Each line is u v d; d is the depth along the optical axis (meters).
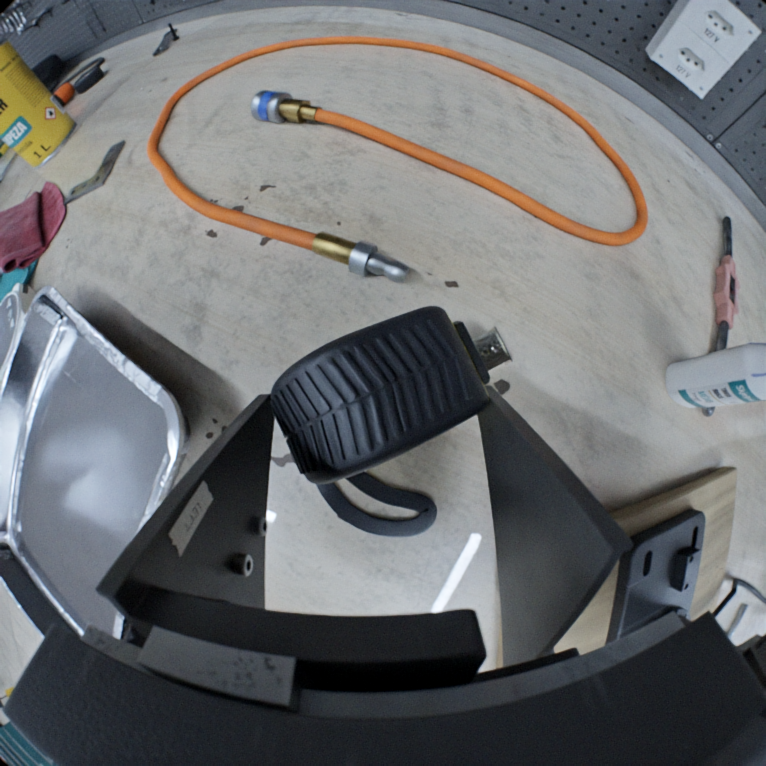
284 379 0.082
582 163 0.168
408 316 0.082
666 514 0.120
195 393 0.135
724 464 0.141
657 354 0.149
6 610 0.675
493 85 0.178
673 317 0.154
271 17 0.201
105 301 0.139
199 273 0.143
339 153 0.157
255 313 0.141
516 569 0.066
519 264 0.151
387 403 0.076
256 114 0.150
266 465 0.092
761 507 0.138
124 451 0.127
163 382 0.135
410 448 0.077
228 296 0.142
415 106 0.168
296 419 0.081
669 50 0.092
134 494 0.124
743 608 0.118
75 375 0.130
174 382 0.135
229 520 0.064
